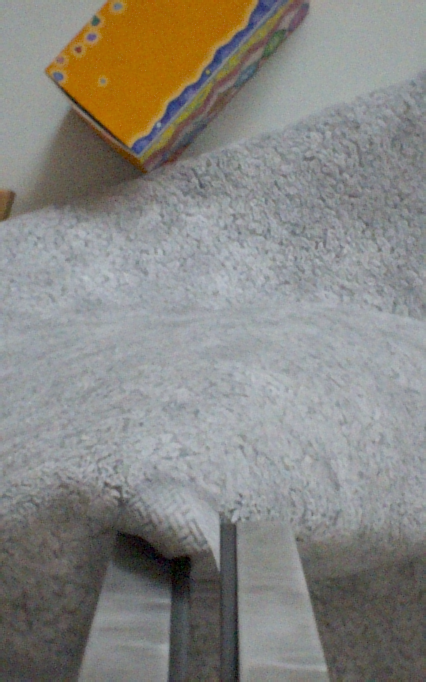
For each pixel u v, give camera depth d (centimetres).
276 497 22.1
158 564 19.6
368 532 25.1
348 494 24.2
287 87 43.0
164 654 17.9
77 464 20.6
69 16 43.4
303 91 43.0
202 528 19.0
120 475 19.8
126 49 38.6
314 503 23.1
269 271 39.1
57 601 21.2
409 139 38.7
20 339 34.3
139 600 18.8
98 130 39.6
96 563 20.9
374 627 40.1
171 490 19.4
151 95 38.5
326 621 40.2
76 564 20.8
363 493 24.7
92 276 38.2
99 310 36.7
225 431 21.6
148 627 18.4
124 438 20.9
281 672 17.6
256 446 22.0
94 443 21.1
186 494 19.4
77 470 20.5
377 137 38.9
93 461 20.5
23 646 21.6
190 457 20.5
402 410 27.0
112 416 22.1
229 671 17.8
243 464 21.3
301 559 23.9
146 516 19.3
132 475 19.8
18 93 43.4
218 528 19.4
